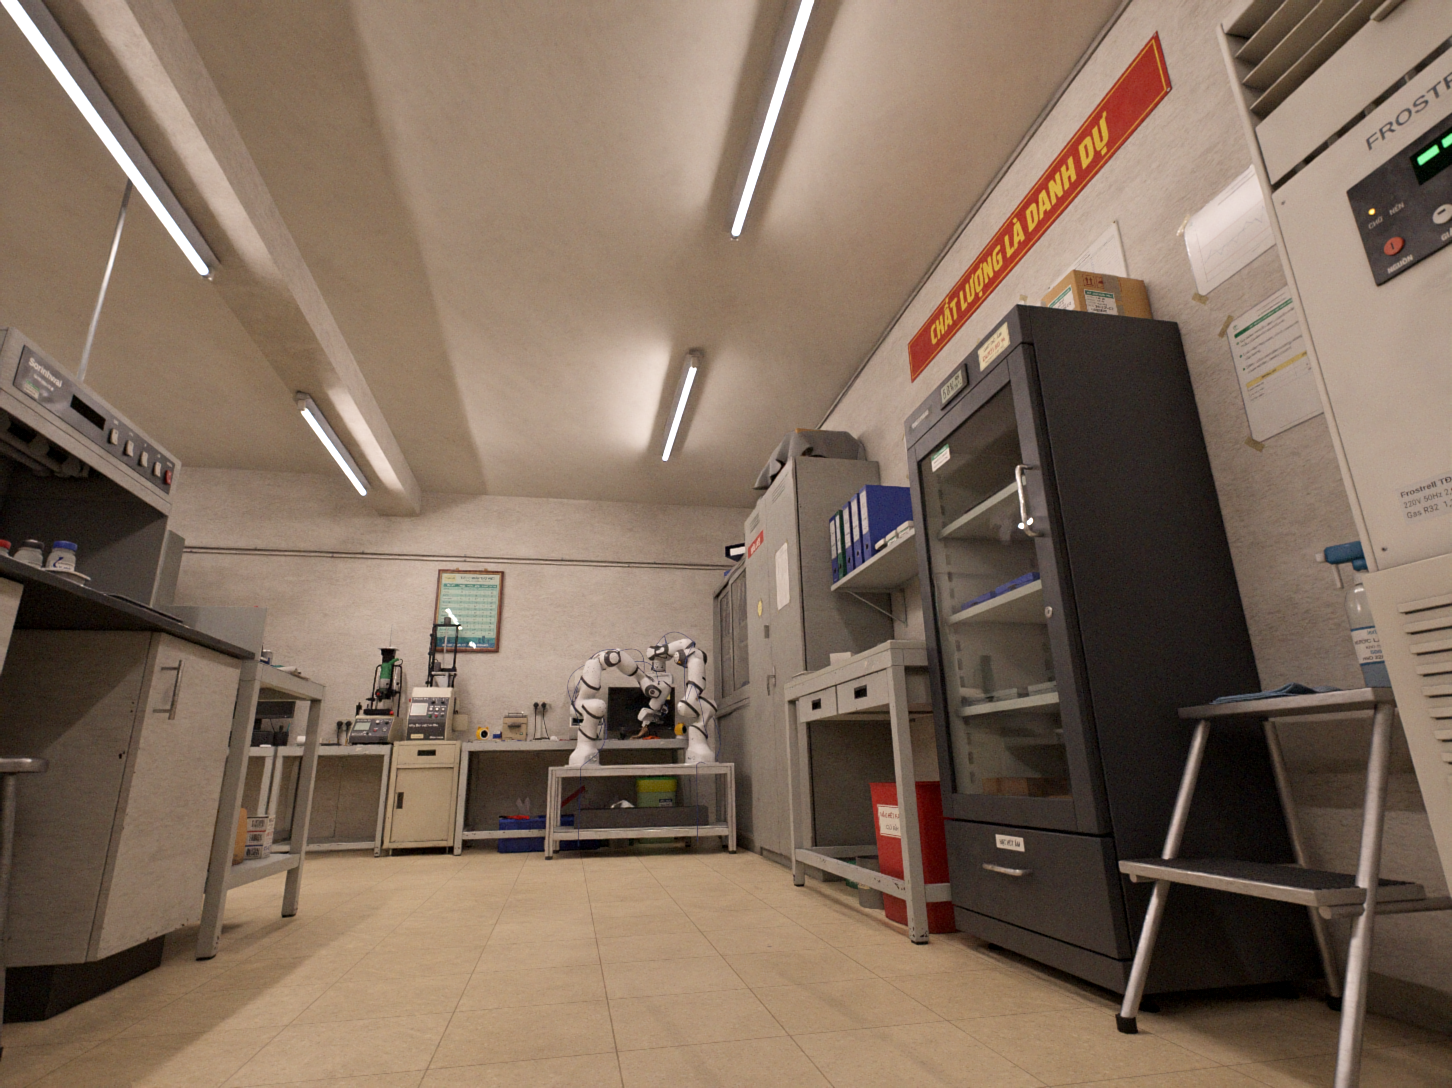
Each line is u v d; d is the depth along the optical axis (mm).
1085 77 2205
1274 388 1565
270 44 2125
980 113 2397
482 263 3050
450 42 2130
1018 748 2056
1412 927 1275
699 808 4191
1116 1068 1111
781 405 4290
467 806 4930
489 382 3973
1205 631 1578
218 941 1940
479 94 2294
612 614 5494
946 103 2359
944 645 2101
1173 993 1465
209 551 5047
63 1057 1245
